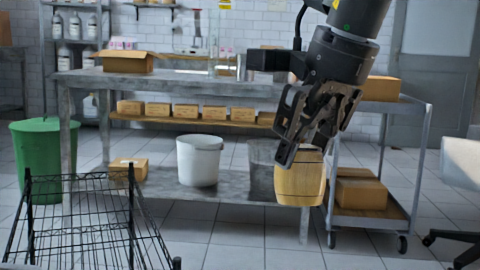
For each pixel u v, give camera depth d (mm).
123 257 2118
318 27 476
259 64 500
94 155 3882
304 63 496
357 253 2276
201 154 2470
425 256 2279
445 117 4676
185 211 2721
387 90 2289
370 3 442
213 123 4325
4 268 565
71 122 2782
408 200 3115
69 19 4897
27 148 2548
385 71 4782
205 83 2161
